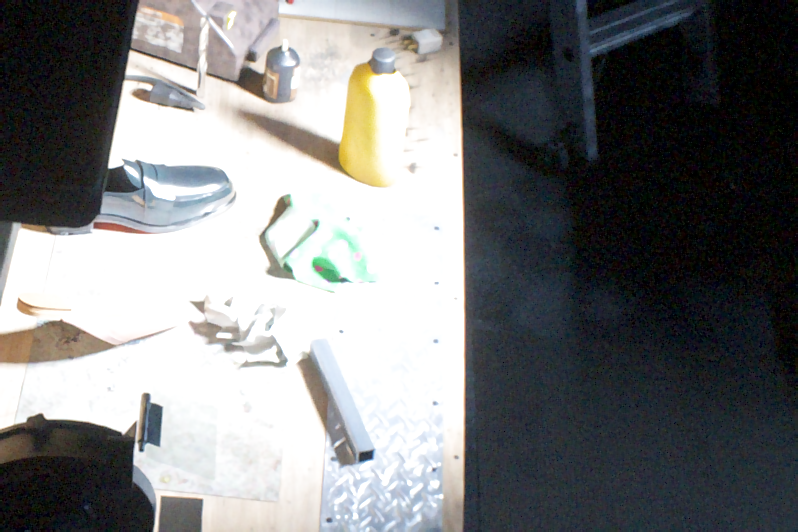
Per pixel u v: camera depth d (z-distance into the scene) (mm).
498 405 3640
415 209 2753
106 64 963
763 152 4218
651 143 4232
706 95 4228
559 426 3600
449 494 2363
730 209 4071
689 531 3411
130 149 2843
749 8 4634
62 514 2105
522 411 3628
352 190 2782
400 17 3090
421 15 3096
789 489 3482
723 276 3915
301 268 2641
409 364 2525
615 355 3740
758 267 3937
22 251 2679
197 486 2370
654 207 4072
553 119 4288
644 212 4059
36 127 926
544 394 3662
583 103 4026
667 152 4210
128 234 2705
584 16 3949
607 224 4029
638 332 3791
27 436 2084
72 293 2617
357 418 2419
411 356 2535
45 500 2082
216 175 2720
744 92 4380
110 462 2037
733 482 3496
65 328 2568
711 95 4216
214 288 2627
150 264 2661
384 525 2325
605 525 3422
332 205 2757
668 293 3875
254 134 2872
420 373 2513
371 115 2705
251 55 2953
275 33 3001
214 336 2560
